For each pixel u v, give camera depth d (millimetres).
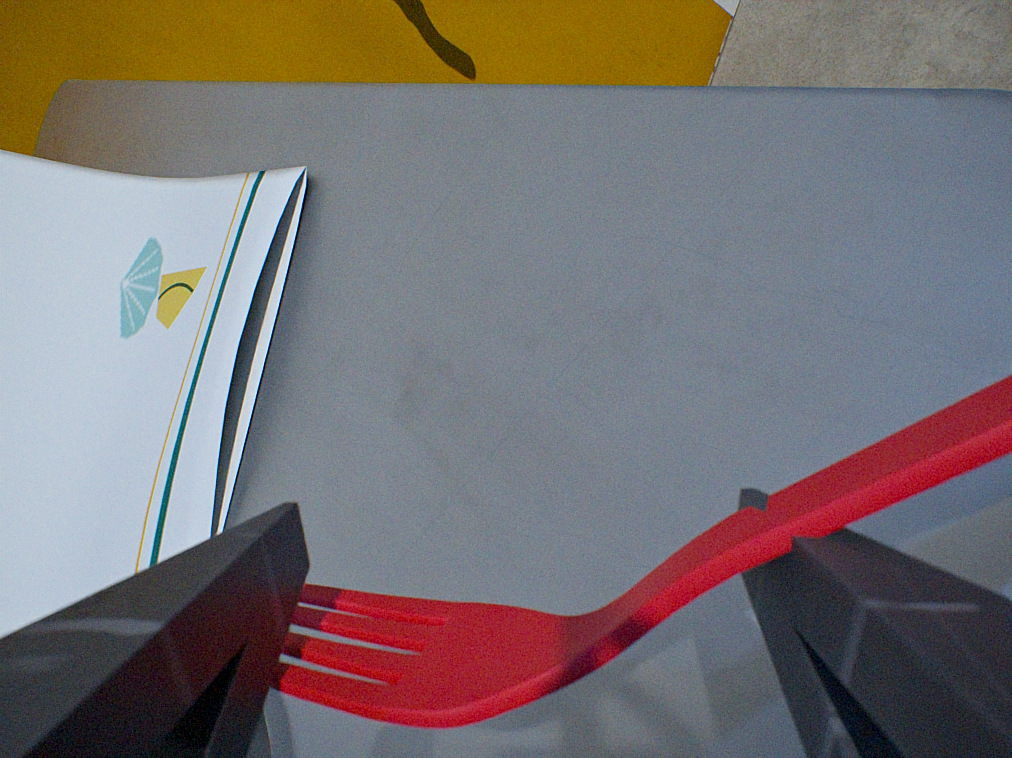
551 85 217
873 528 136
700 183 174
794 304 153
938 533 129
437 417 222
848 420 142
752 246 162
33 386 402
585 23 1002
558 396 192
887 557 80
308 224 295
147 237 395
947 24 925
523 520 192
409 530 221
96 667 67
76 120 557
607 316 186
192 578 83
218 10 758
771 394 153
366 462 242
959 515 127
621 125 194
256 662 93
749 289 161
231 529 95
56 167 424
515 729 182
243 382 305
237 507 292
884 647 69
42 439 398
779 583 91
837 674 78
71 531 384
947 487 129
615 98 197
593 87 205
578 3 988
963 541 126
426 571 213
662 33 1078
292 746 241
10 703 62
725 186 170
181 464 313
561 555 182
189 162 391
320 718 234
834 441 143
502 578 194
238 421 303
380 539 230
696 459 162
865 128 150
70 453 393
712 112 176
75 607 76
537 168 212
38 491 395
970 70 897
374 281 257
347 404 255
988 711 56
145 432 347
